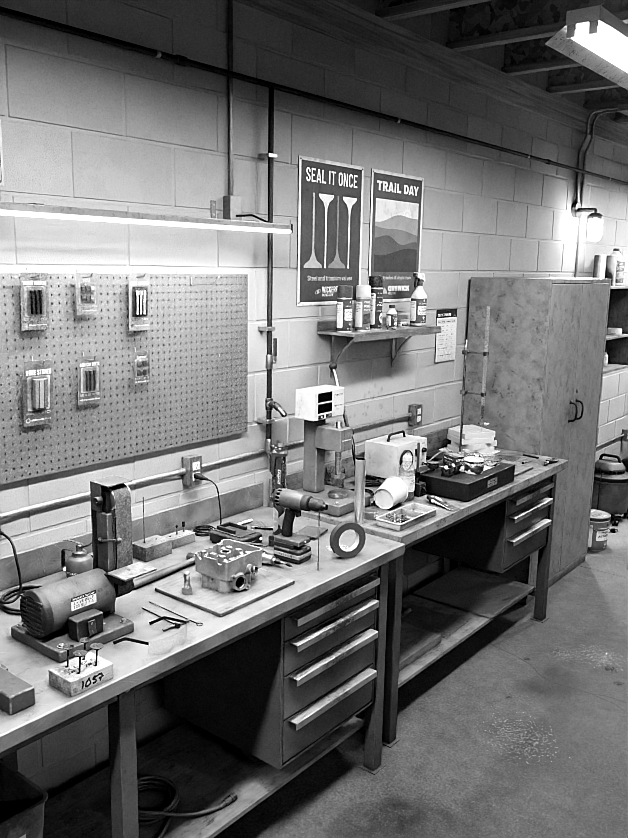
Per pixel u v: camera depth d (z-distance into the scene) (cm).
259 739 256.5
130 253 262.9
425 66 375.9
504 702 347.4
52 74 232.8
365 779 293.5
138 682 193.8
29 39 225.9
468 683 362.7
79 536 257.4
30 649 202.6
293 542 262.8
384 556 275.3
